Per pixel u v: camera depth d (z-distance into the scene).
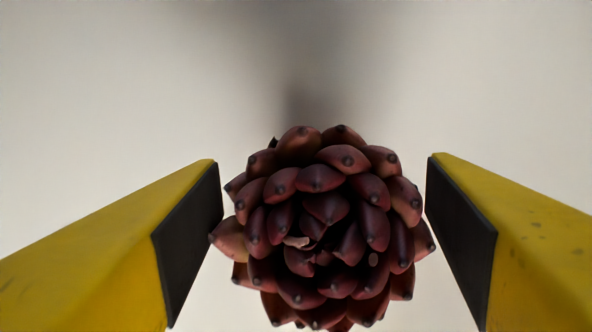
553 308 0.050
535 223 0.066
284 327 0.175
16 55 0.180
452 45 0.159
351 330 0.171
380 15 0.162
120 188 0.179
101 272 0.059
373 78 0.164
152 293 0.071
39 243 0.068
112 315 0.058
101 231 0.071
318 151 0.102
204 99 0.172
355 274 0.094
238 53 0.169
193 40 0.171
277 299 0.103
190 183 0.095
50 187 0.182
